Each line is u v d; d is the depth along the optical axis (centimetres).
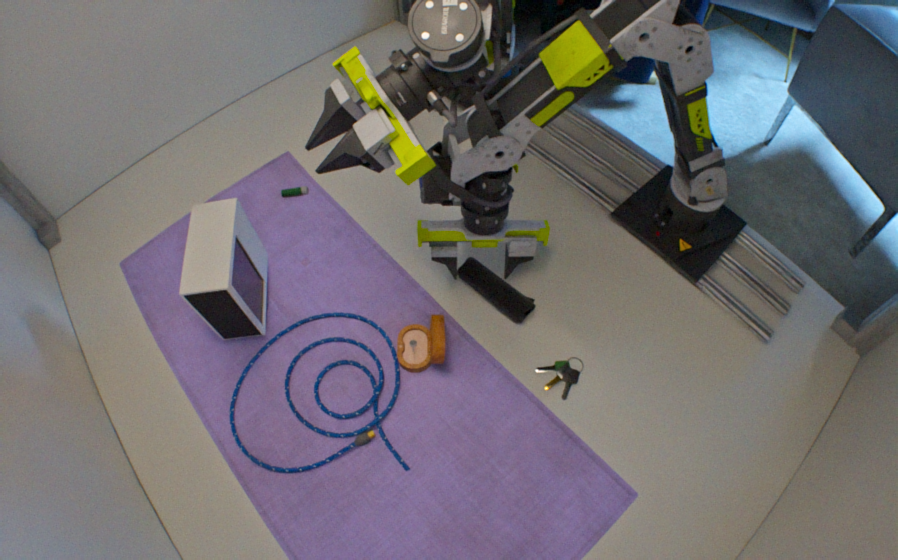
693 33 44.8
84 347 73.8
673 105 58.5
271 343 73.3
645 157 89.2
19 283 63.4
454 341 73.3
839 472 48.0
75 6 66.4
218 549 58.2
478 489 62.3
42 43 66.2
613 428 66.0
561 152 92.8
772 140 196.2
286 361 72.2
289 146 95.8
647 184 84.9
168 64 87.2
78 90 76.6
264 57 102.2
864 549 32.4
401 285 78.4
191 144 98.1
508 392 69.1
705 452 63.3
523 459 64.2
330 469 64.0
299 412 68.2
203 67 93.4
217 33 90.2
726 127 199.8
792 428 64.0
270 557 57.9
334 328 74.8
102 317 76.8
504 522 60.0
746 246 79.9
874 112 132.4
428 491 62.4
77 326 76.0
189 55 89.2
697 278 74.8
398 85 44.5
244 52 97.8
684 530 58.1
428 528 59.8
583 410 67.5
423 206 86.6
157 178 93.4
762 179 183.7
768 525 55.0
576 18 49.6
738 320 73.3
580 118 94.9
